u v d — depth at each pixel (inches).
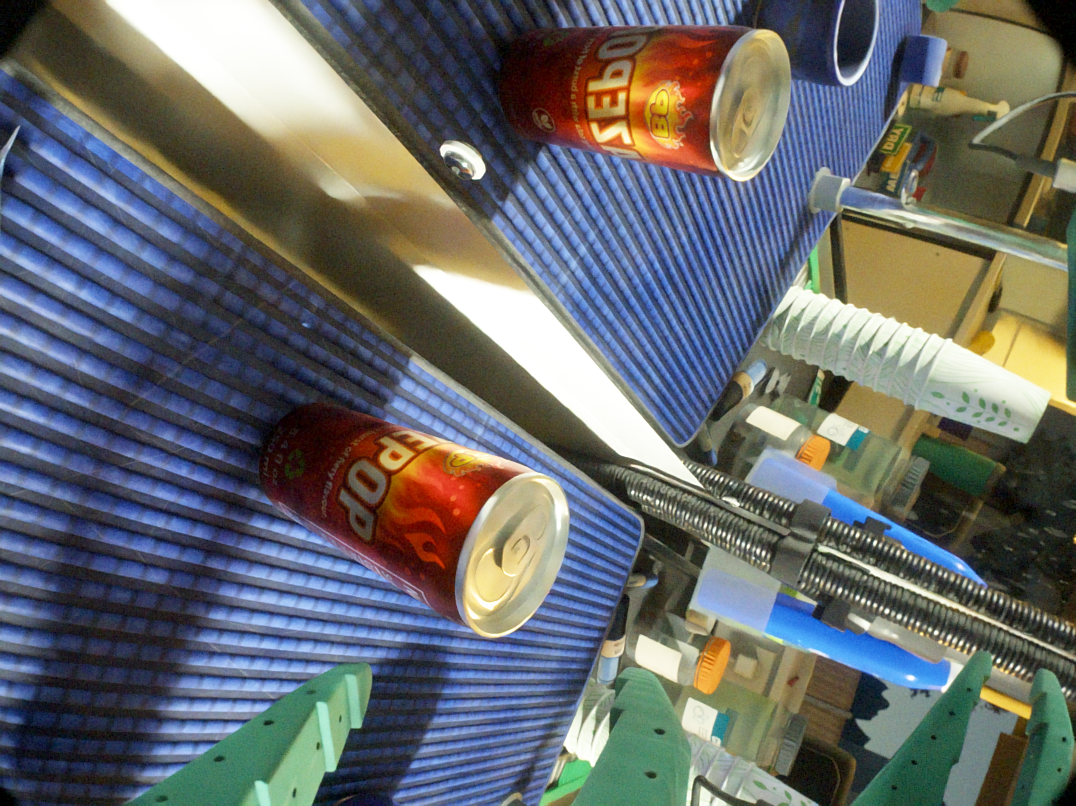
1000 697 55.71
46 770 6.77
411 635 12.61
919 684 18.03
